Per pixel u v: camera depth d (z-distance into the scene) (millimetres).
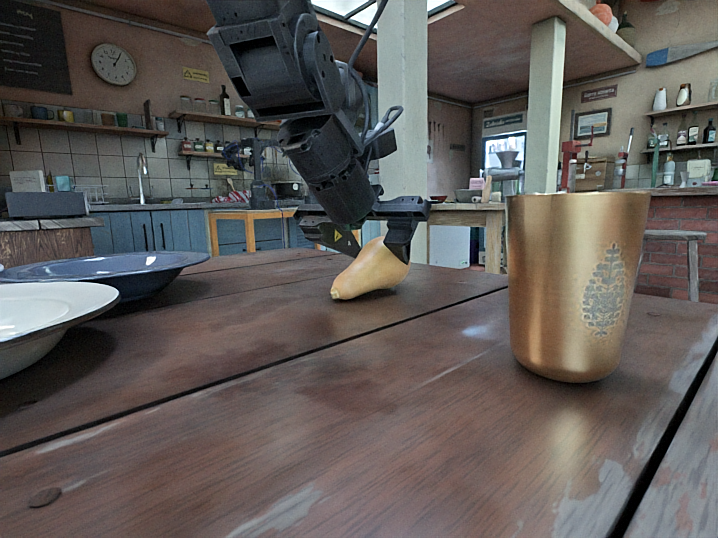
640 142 4057
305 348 297
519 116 4373
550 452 171
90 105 2583
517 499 145
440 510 140
